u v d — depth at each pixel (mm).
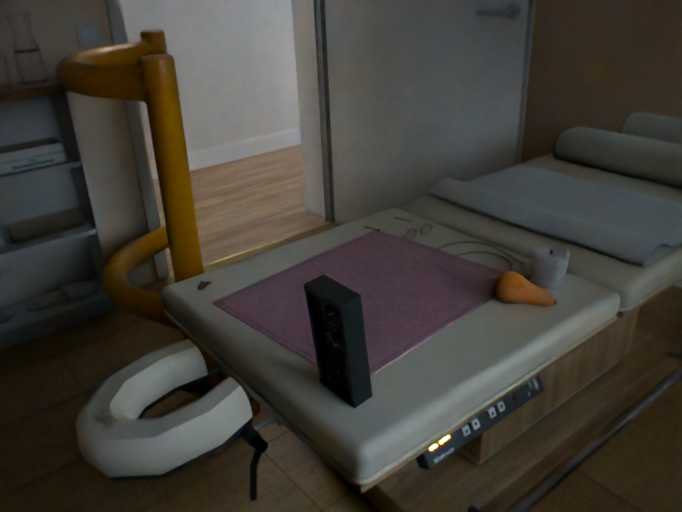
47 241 2264
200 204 3629
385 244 1528
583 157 1988
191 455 981
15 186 2271
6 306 2385
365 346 946
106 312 2521
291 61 4473
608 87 2520
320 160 3169
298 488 1644
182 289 1364
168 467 966
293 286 1350
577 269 1388
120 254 2070
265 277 1400
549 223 1551
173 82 1454
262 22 4232
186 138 4151
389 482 1513
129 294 1822
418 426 959
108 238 2566
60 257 2456
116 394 1059
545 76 2728
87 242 2505
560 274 1288
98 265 2493
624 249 1396
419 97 2748
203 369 1156
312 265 1439
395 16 2657
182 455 970
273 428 1860
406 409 973
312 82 3044
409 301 1271
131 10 3675
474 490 1480
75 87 1571
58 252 2445
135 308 1800
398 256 1464
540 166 2042
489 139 2667
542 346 1135
